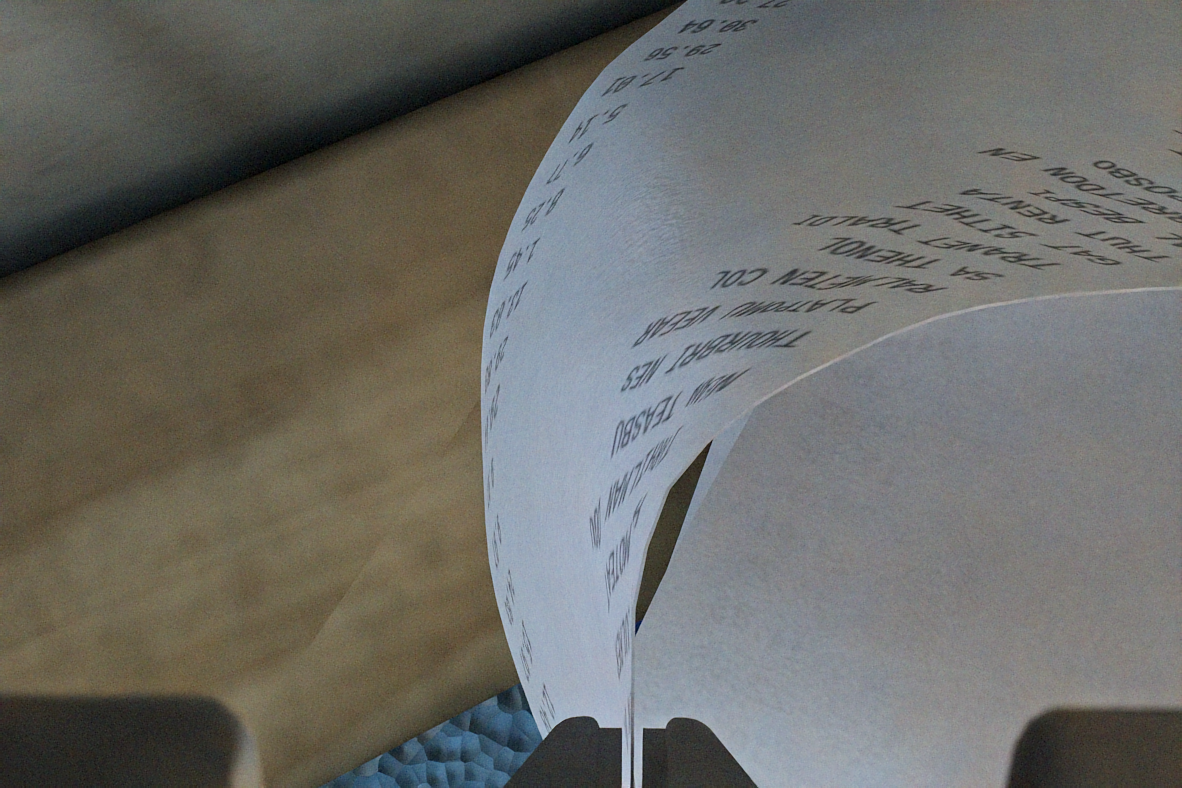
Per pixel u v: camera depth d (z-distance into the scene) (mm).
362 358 272
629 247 205
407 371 271
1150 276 176
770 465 254
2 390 276
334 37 262
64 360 275
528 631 223
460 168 273
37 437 274
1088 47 226
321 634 269
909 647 245
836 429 256
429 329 271
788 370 161
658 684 245
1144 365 258
